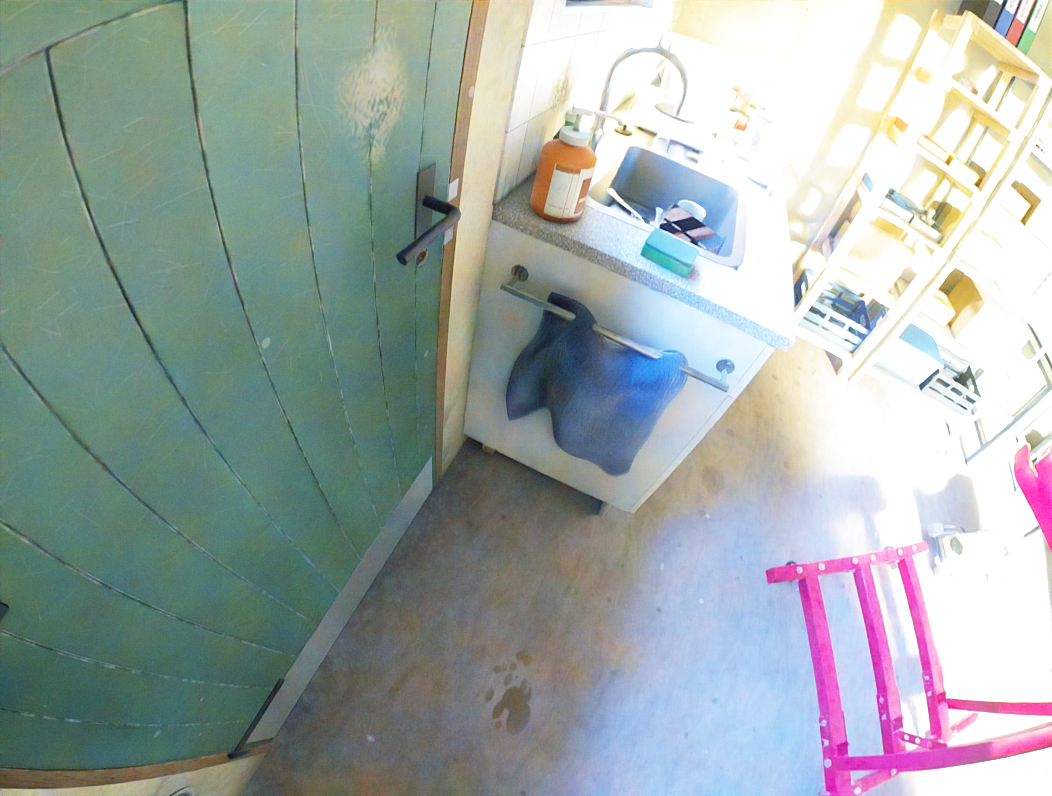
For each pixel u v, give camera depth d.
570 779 0.810
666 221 1.065
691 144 1.261
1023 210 1.306
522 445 1.291
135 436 0.260
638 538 1.361
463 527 1.271
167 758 0.306
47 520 0.174
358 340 0.576
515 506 1.356
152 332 0.255
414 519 1.250
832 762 0.770
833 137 1.803
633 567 1.289
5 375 0.135
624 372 0.847
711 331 0.809
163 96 0.190
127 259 0.214
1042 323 1.457
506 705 0.935
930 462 1.856
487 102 0.613
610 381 0.842
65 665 0.171
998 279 1.593
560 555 1.275
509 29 0.557
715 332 0.807
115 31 0.135
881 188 1.516
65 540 0.191
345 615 0.945
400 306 0.655
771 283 0.865
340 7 0.287
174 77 0.190
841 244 1.747
